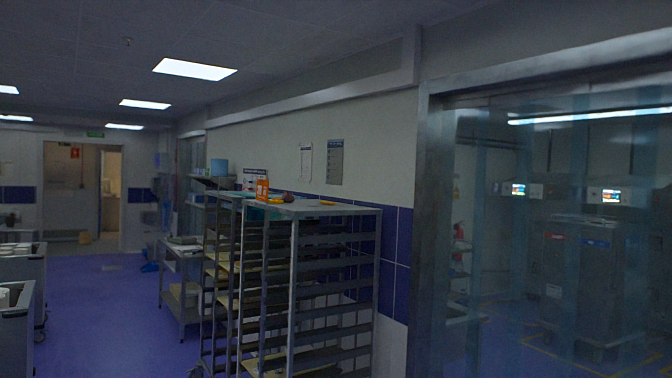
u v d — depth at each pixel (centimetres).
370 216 265.2
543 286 473.9
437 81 218.2
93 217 973.5
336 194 299.0
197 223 751.2
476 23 198.8
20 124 752.9
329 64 310.0
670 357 455.2
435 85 219.4
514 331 512.5
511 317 563.4
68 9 228.5
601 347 420.2
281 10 216.7
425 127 224.2
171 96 510.9
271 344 248.3
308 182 333.8
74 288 608.3
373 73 265.2
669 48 133.8
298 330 324.4
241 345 276.4
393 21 225.6
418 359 228.8
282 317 254.5
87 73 395.9
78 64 359.9
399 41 244.9
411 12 211.9
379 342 255.5
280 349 356.9
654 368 426.4
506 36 185.1
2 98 592.8
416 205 229.6
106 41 286.8
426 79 225.9
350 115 285.9
